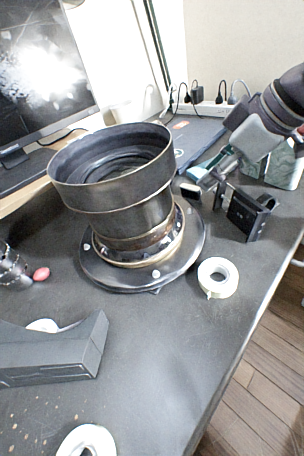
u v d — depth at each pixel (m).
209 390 0.216
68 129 0.683
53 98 0.466
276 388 0.734
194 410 0.207
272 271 0.294
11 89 0.409
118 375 0.241
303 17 0.639
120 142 0.344
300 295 0.938
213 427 0.697
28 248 0.432
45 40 0.417
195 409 0.208
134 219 0.264
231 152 0.347
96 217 0.266
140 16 0.722
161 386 0.226
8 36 0.377
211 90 0.969
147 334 0.267
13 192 0.428
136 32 0.733
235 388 0.755
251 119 0.242
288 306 0.915
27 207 0.552
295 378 0.743
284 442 0.643
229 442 0.665
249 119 0.244
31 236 0.459
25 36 0.393
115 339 0.270
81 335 0.234
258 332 0.867
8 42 0.380
